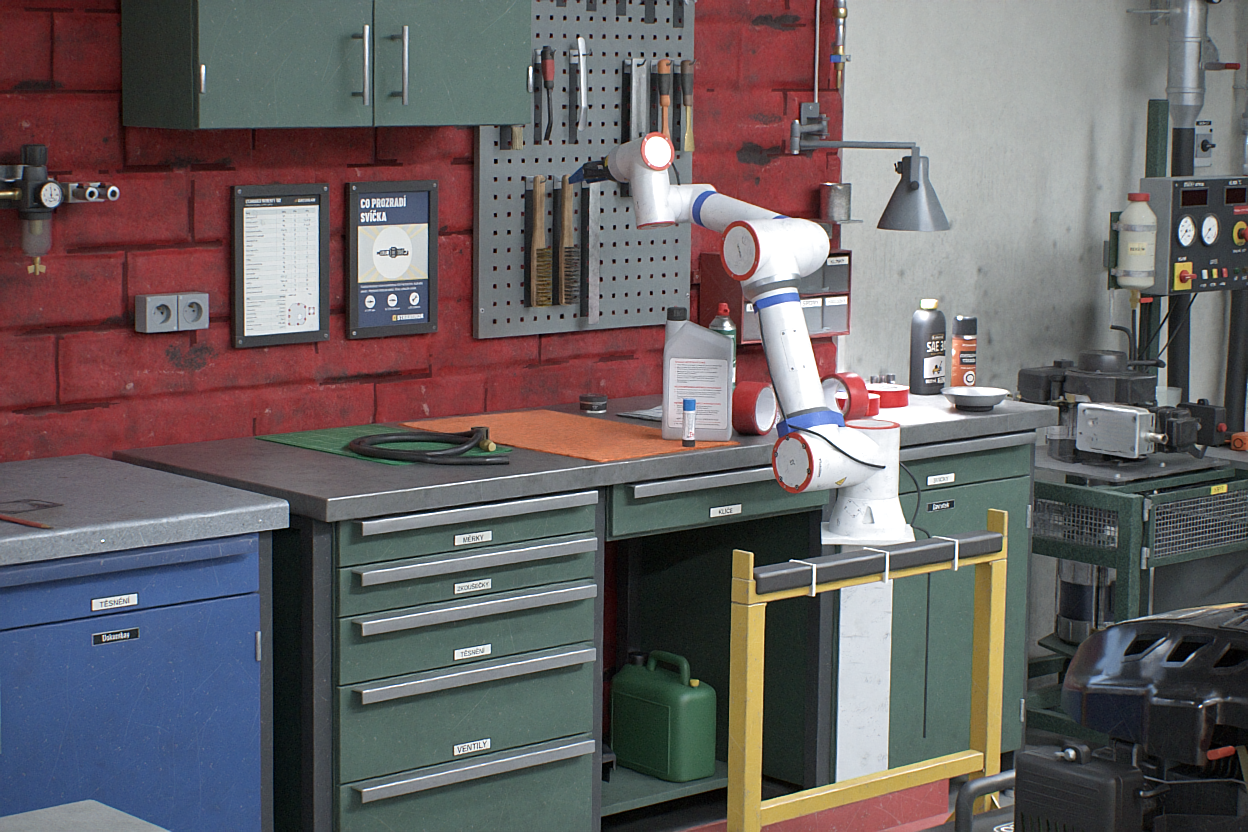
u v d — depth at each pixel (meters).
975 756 2.975
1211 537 6.607
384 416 5.671
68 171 5.110
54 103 5.061
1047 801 2.457
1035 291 7.046
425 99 5.308
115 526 4.444
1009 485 5.988
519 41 5.452
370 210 5.564
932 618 5.861
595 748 5.261
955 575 5.897
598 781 5.276
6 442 5.075
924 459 5.789
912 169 6.030
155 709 4.550
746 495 5.436
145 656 4.525
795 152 6.093
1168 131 7.352
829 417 5.150
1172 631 2.462
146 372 5.264
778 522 5.781
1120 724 2.463
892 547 2.860
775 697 5.831
